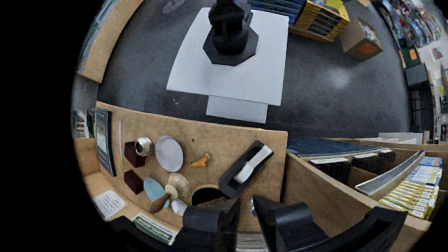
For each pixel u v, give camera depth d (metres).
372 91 1.420
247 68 0.408
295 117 1.159
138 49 0.889
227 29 0.314
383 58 1.633
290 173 0.322
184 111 0.986
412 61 1.509
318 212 0.157
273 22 0.446
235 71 0.400
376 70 1.508
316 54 1.280
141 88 0.892
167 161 0.260
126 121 0.234
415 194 0.055
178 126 0.280
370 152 0.360
